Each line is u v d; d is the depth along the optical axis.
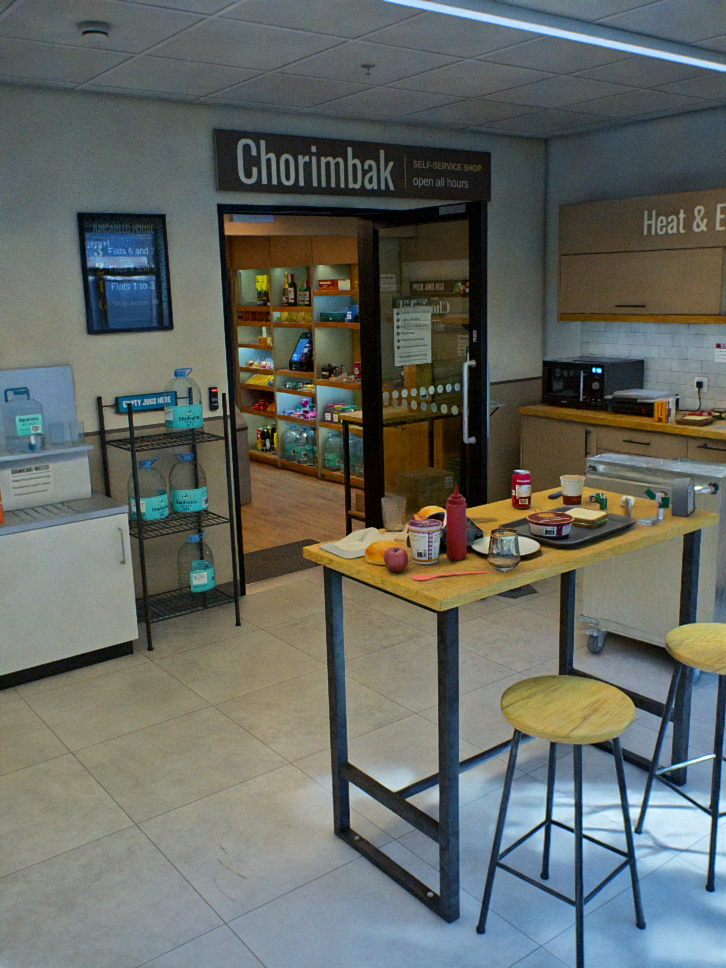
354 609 4.805
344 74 3.951
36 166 4.040
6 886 2.636
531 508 2.998
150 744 3.440
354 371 7.661
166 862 2.727
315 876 2.643
